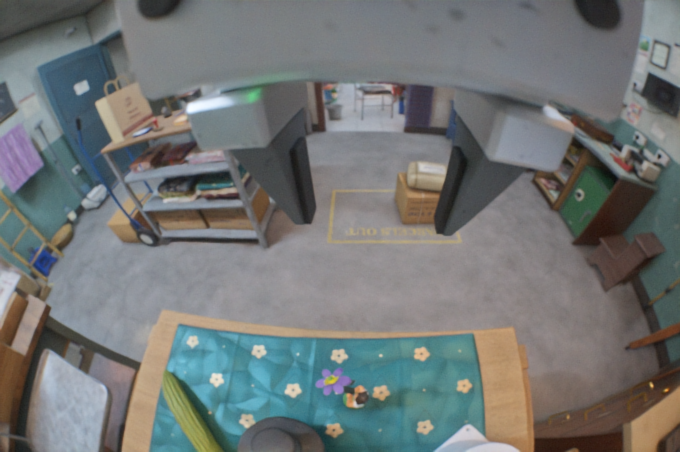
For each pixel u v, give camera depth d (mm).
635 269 1070
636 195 989
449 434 255
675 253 728
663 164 754
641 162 864
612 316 1048
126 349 1120
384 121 2999
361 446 257
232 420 281
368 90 2763
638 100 815
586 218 1387
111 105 839
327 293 1383
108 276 1502
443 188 66
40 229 1557
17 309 363
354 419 285
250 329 386
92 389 314
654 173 808
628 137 1072
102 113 849
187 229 1617
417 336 366
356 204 1871
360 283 1416
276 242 1654
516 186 2001
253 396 309
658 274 888
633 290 1130
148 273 1515
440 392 301
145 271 1528
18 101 840
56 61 1031
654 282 921
